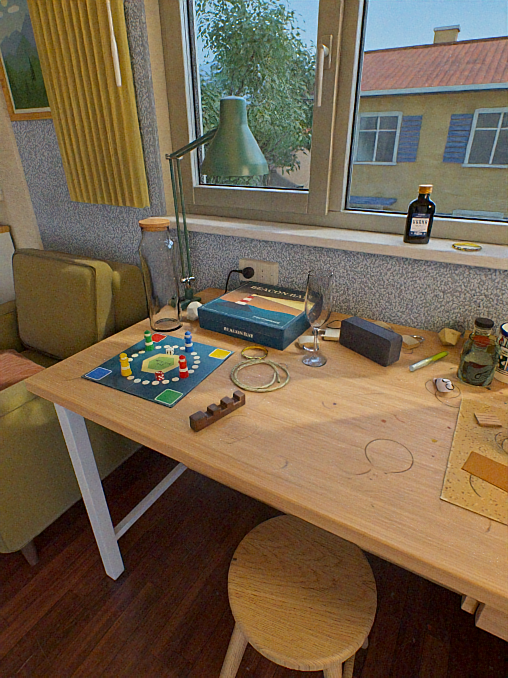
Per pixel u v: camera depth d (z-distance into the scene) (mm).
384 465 616
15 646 1034
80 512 1413
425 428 695
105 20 1125
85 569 1223
